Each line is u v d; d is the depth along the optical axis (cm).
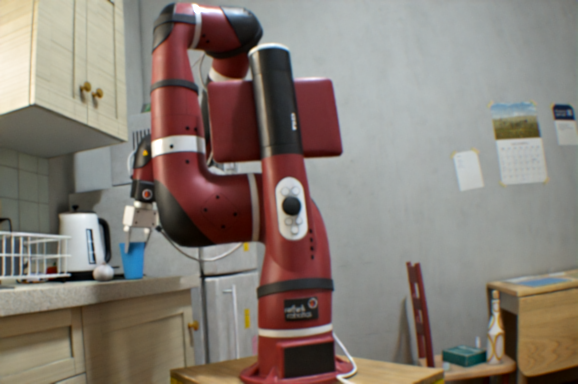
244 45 98.0
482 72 187.7
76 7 141.5
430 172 199.2
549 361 122.8
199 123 92.1
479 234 187.1
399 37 207.1
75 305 91.3
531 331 128.0
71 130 147.3
